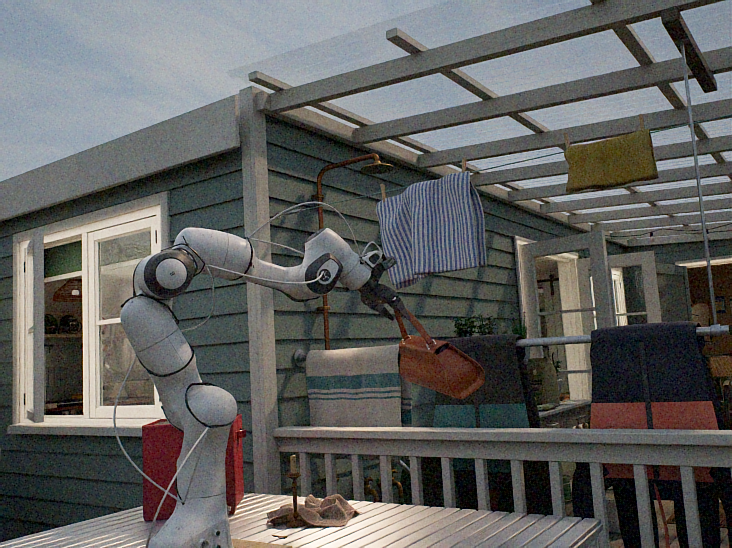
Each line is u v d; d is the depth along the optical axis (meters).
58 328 7.496
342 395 2.706
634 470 1.950
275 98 2.834
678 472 1.981
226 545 1.560
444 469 2.291
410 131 3.161
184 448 1.562
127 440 3.162
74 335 7.401
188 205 3.021
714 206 5.236
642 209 5.535
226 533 1.563
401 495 3.182
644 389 2.049
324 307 2.988
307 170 3.088
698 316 8.410
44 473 3.515
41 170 3.558
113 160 3.209
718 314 9.765
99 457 3.278
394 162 3.730
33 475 3.589
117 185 3.332
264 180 2.826
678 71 2.514
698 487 1.951
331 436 2.528
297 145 3.048
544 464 2.194
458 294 4.151
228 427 1.552
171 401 1.609
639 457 1.943
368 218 3.441
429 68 2.419
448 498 2.276
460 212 2.312
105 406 3.303
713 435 1.815
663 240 7.258
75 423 3.388
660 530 4.412
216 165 2.939
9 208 3.716
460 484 2.472
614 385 2.109
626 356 2.098
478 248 2.315
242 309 2.790
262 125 2.856
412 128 3.155
